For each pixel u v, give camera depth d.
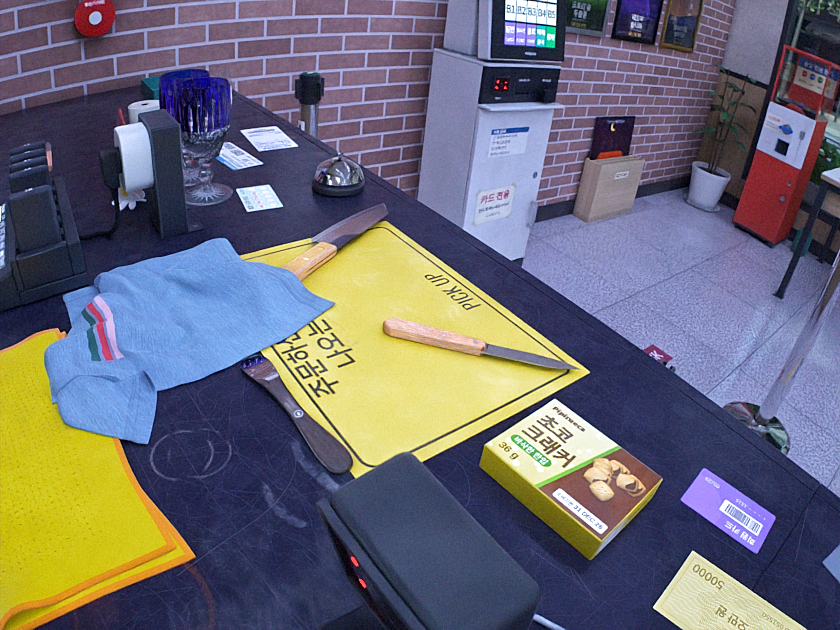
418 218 0.815
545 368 0.557
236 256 0.667
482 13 1.707
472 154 1.966
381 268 0.683
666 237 3.133
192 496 0.384
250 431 0.447
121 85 1.425
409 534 0.220
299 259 0.650
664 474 0.451
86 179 0.846
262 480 0.407
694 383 2.011
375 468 0.247
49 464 0.374
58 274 0.552
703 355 2.173
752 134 3.466
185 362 0.497
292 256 0.686
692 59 3.199
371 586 0.237
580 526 0.373
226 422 0.451
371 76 1.960
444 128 2.044
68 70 1.292
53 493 0.353
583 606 0.344
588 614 0.338
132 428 0.417
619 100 2.944
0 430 0.388
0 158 0.927
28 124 1.128
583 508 0.384
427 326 0.574
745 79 3.109
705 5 2.986
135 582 0.314
